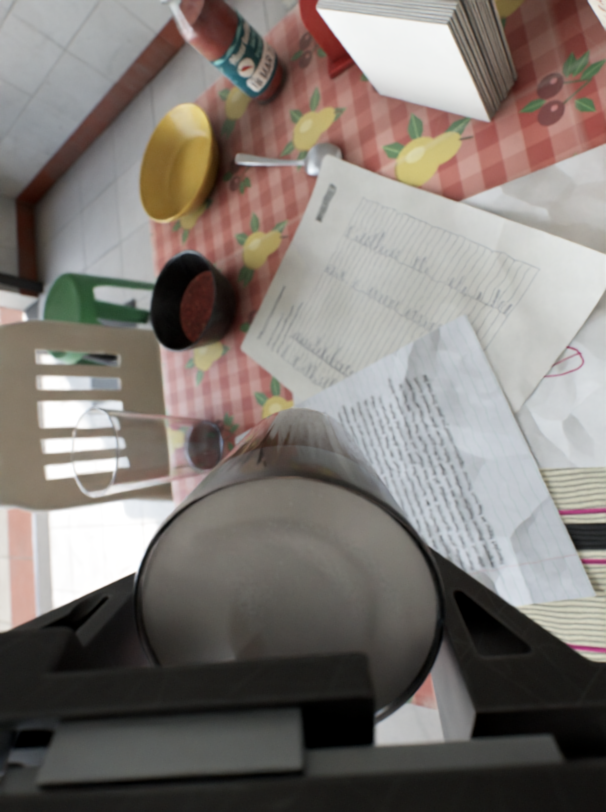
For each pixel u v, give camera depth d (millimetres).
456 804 56
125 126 2055
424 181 372
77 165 2334
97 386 2118
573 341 298
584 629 290
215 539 101
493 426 327
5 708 72
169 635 109
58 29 1681
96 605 111
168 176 581
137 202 1973
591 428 289
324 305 429
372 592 103
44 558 2422
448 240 353
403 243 377
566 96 310
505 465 321
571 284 295
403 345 373
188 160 558
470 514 335
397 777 59
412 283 369
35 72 1838
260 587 103
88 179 2256
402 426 372
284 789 59
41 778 65
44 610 2401
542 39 321
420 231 368
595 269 281
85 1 1598
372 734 74
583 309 292
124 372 1008
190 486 545
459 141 355
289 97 467
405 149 384
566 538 297
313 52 449
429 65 310
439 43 279
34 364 888
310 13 374
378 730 1179
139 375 1035
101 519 2072
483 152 343
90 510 2137
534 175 317
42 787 65
